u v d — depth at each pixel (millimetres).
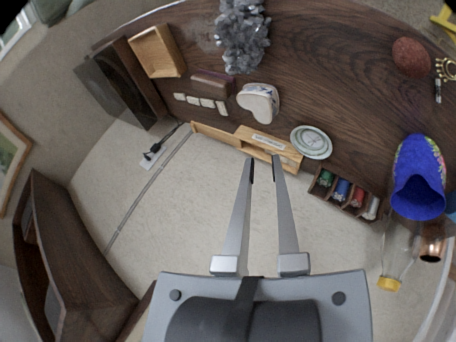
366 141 261
